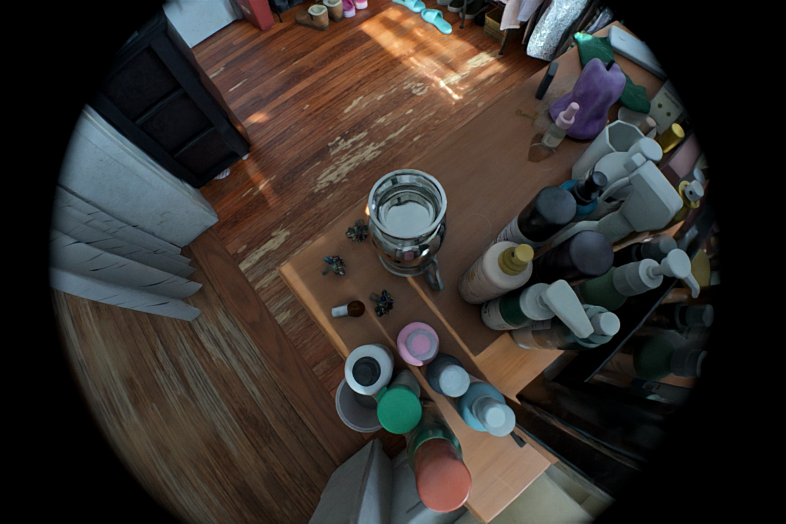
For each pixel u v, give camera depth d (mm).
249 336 1186
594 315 235
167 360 1174
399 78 1529
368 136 1431
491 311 340
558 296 224
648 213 250
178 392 1135
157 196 1016
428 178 302
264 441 1072
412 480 777
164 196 1039
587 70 377
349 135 1438
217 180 1408
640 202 252
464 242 422
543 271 284
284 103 1521
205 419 1102
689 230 326
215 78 1617
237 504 1004
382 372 263
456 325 391
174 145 1107
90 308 1257
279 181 1385
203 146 1203
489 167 454
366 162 1390
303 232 1306
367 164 1386
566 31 1169
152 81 859
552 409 246
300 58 1615
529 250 242
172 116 1007
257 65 1622
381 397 248
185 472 1041
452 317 394
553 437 212
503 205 435
